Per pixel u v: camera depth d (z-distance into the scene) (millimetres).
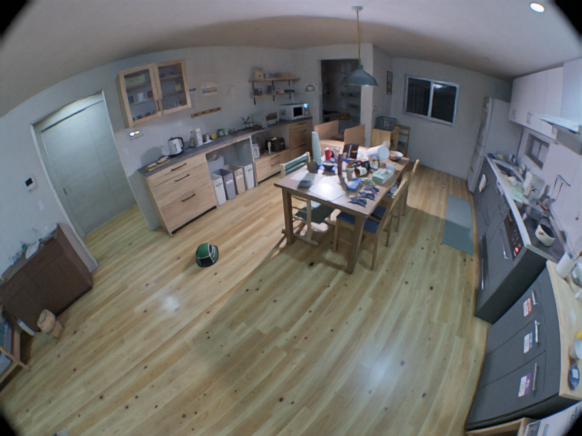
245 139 2931
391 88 3420
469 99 2518
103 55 968
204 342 1352
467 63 1834
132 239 2407
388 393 968
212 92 2472
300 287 1757
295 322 1491
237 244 2243
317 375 1146
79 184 2257
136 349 1224
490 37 703
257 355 1283
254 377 1149
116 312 1485
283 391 1067
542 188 1162
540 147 1243
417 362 1097
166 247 2250
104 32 614
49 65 480
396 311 1469
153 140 2134
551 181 971
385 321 1415
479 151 2507
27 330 855
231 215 2704
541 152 1229
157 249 2226
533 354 427
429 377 985
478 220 2144
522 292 861
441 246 1986
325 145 3032
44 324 916
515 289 906
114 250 2230
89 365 977
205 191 2587
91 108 1941
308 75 3250
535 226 859
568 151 621
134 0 454
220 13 1071
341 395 1014
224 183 2849
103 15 423
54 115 1433
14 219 861
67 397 628
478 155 2554
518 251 885
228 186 2909
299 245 2180
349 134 2821
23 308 823
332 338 1361
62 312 1333
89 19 370
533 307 623
